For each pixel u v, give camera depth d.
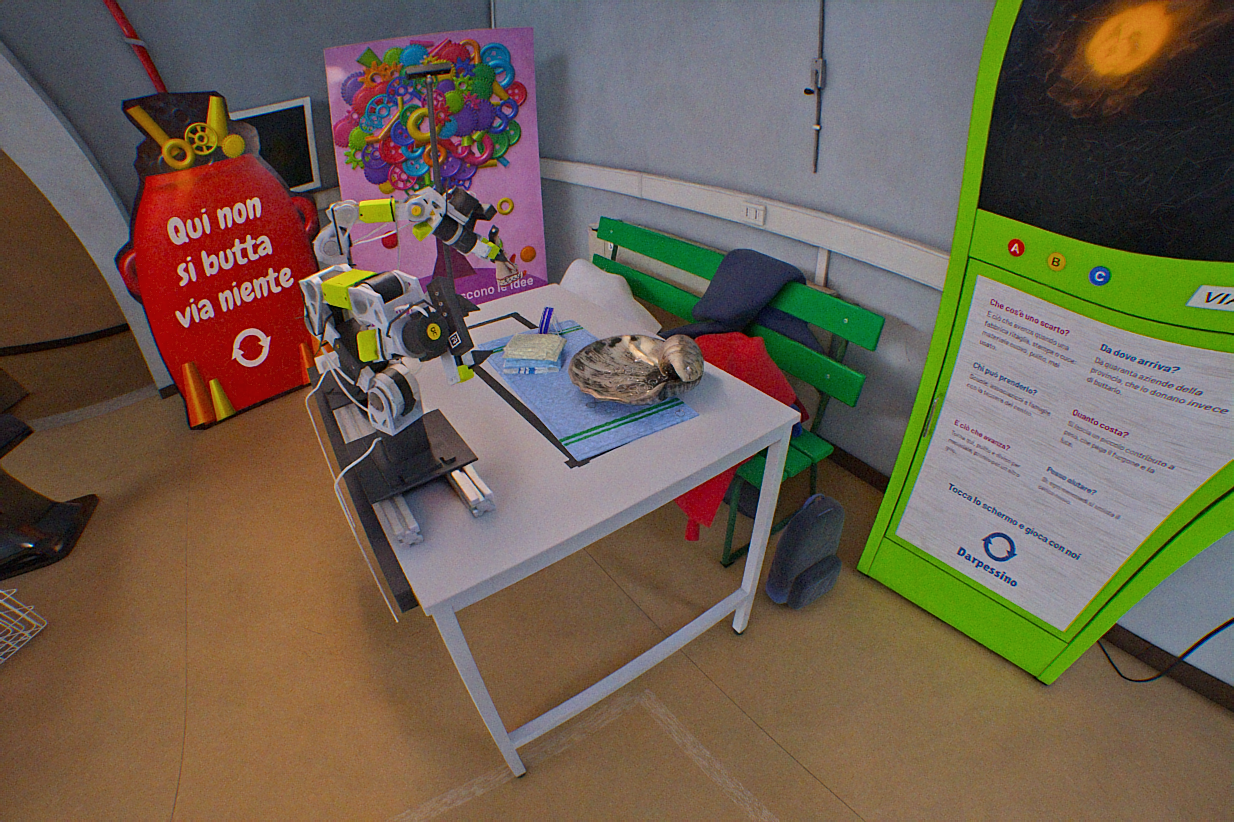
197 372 2.395
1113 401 0.902
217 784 1.052
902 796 1.052
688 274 2.262
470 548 0.814
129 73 2.159
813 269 1.982
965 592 1.397
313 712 1.272
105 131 2.194
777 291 1.682
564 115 2.928
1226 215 0.699
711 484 1.653
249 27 2.339
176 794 1.032
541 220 3.080
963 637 1.440
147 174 1.897
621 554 1.842
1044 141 0.830
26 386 3.118
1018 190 0.914
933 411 1.268
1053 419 1.034
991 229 0.999
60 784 1.066
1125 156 0.748
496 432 1.075
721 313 1.734
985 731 1.157
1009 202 0.943
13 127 1.986
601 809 1.108
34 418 2.692
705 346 1.658
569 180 3.035
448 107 2.464
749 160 2.020
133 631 1.415
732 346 1.585
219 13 2.244
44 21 1.997
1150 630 1.231
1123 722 1.129
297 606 1.601
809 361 1.673
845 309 1.540
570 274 2.200
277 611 1.571
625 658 1.496
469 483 0.893
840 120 1.611
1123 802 0.993
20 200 3.370
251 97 2.518
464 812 1.080
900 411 1.870
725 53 1.863
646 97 2.335
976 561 1.336
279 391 2.774
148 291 2.073
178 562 1.702
